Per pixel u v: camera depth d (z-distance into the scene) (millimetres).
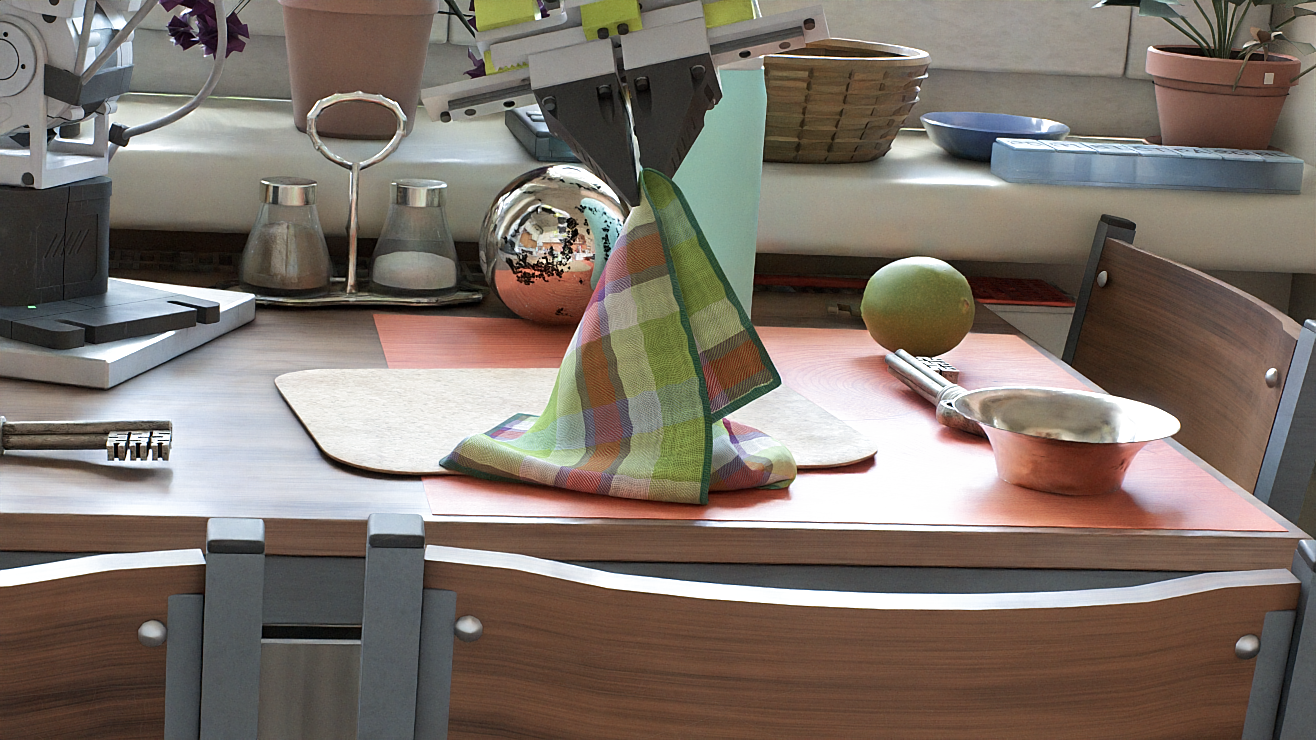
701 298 1279
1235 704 1017
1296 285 2050
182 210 1718
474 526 1218
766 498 1290
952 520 1273
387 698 969
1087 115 2105
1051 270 2027
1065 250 1821
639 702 966
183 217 1719
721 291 1275
